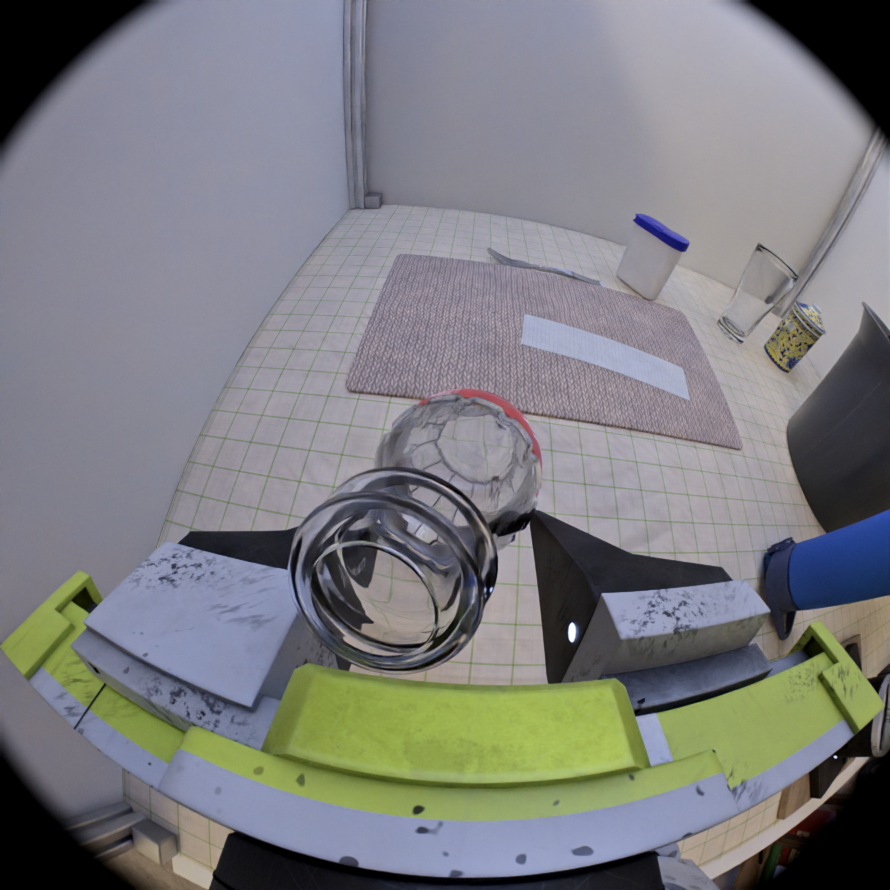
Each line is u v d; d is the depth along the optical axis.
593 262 0.512
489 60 0.315
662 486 0.296
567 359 0.365
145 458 0.212
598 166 0.454
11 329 0.075
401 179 0.528
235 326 0.316
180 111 0.126
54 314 0.103
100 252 0.124
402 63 0.327
